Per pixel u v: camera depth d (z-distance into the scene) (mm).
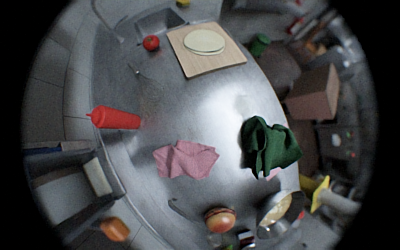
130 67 291
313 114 660
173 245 195
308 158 1186
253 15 618
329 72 429
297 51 1298
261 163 248
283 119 308
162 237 191
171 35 302
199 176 276
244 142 299
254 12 574
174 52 318
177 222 288
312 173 1169
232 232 284
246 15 619
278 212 242
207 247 278
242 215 290
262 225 239
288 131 236
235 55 298
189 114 307
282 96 1233
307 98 646
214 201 294
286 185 295
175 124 306
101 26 248
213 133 305
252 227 285
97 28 240
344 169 639
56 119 87
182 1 304
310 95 593
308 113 723
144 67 315
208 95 310
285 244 228
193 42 291
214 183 297
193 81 312
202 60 295
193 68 294
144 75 313
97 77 235
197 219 289
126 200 196
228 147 303
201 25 306
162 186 296
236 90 311
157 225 216
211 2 436
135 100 309
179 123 306
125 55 319
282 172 298
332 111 432
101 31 253
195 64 295
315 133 1208
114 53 321
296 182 295
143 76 291
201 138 304
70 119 127
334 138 714
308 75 787
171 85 311
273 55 1271
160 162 298
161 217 259
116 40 327
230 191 296
